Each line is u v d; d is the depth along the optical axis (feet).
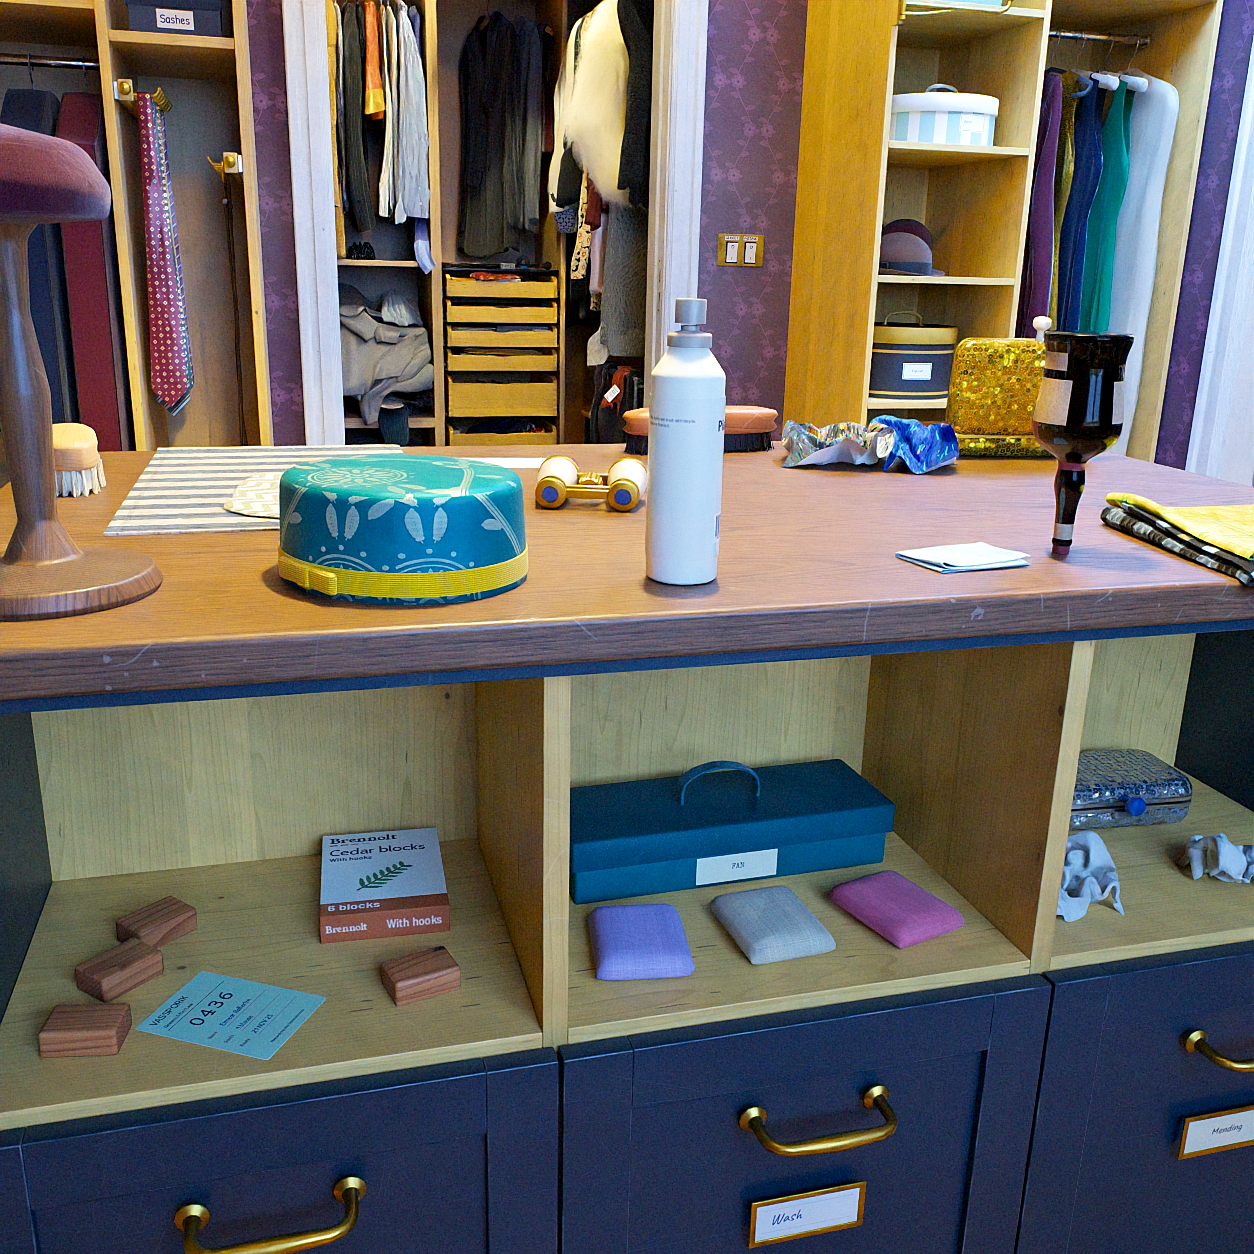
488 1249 2.804
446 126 16.228
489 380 17.153
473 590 2.445
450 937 3.120
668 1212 2.947
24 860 3.041
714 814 3.414
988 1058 3.054
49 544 2.373
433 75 14.434
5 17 8.875
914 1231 3.194
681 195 11.734
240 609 2.348
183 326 9.882
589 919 3.157
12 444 2.315
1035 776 3.021
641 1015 2.817
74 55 10.085
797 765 3.765
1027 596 2.625
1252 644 3.945
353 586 2.406
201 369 11.048
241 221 10.788
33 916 3.103
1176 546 3.004
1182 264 11.464
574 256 13.853
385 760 3.515
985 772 3.244
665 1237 2.967
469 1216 2.788
